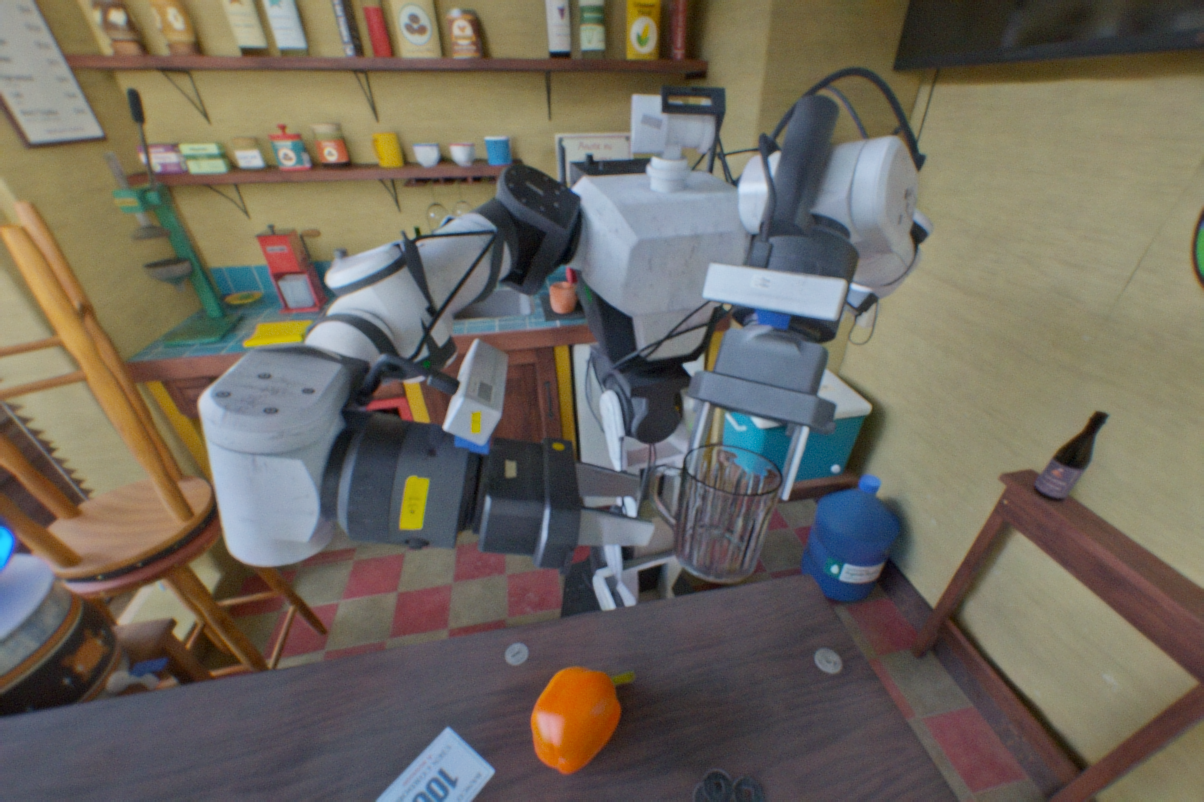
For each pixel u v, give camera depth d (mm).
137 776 452
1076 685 1181
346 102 1647
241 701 508
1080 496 1120
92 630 839
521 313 1963
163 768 458
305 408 293
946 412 1459
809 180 355
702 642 561
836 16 1269
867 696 510
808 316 320
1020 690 1330
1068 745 1225
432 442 320
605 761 461
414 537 321
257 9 1482
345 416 362
